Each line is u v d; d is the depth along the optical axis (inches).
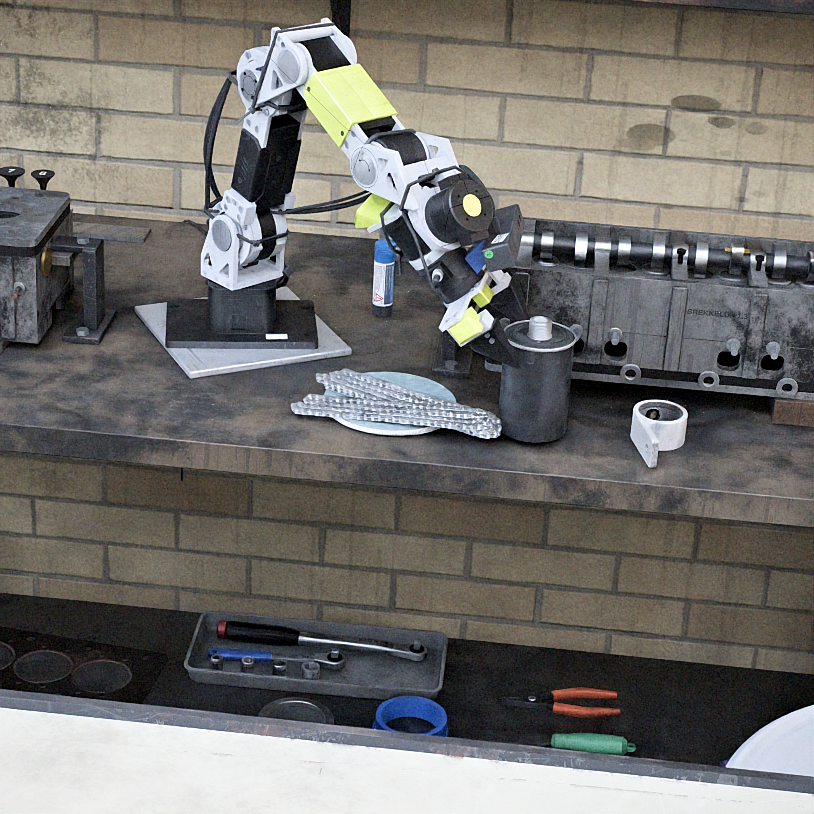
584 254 87.09
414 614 115.87
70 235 93.16
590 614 114.60
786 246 89.85
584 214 103.93
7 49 103.31
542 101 101.49
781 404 86.24
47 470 114.22
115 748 28.28
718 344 85.64
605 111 101.37
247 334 90.76
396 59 101.33
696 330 85.46
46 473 114.32
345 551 114.49
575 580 113.71
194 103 103.52
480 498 112.02
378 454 82.05
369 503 112.93
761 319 84.71
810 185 101.94
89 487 114.43
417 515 112.94
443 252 80.35
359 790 27.46
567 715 107.92
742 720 108.36
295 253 102.13
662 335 85.73
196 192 105.70
